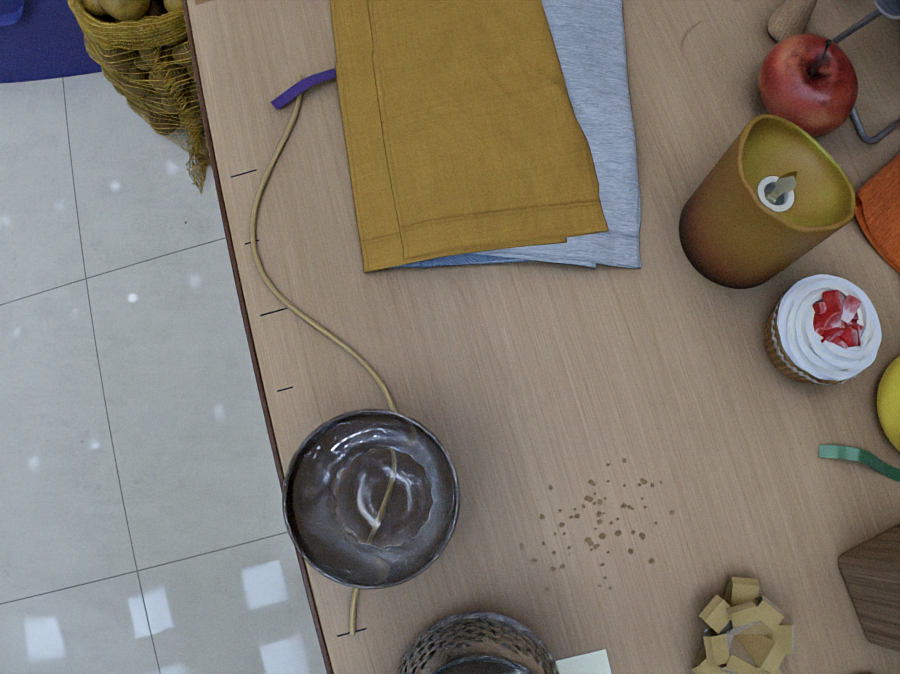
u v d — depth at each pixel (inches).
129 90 48.53
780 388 16.58
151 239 55.22
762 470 16.15
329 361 16.80
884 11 12.52
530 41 17.86
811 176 14.96
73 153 57.05
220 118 18.27
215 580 49.42
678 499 16.03
